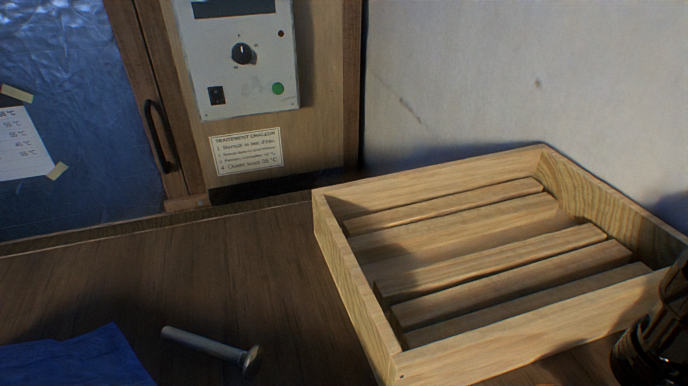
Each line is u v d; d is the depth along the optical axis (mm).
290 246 355
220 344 263
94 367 245
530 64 417
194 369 263
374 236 330
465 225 340
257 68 703
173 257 346
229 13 640
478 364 238
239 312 299
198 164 870
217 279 325
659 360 214
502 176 395
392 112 799
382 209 368
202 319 294
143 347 277
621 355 237
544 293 280
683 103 283
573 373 257
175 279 326
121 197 869
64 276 330
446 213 360
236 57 665
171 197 897
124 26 684
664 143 300
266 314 297
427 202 366
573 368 260
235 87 711
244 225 379
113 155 811
